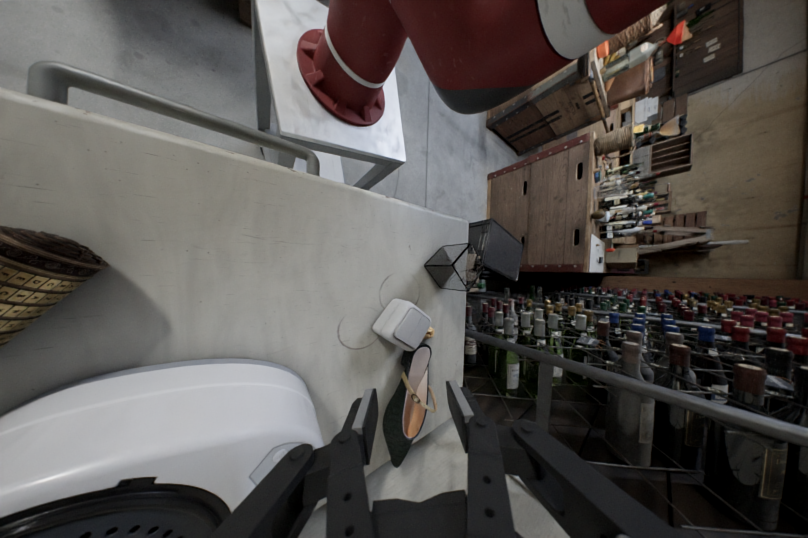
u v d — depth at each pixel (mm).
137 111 652
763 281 1593
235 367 200
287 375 230
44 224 142
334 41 333
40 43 523
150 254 177
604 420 537
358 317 313
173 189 184
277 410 165
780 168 1928
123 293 168
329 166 776
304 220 258
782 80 1896
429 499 60
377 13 281
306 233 261
